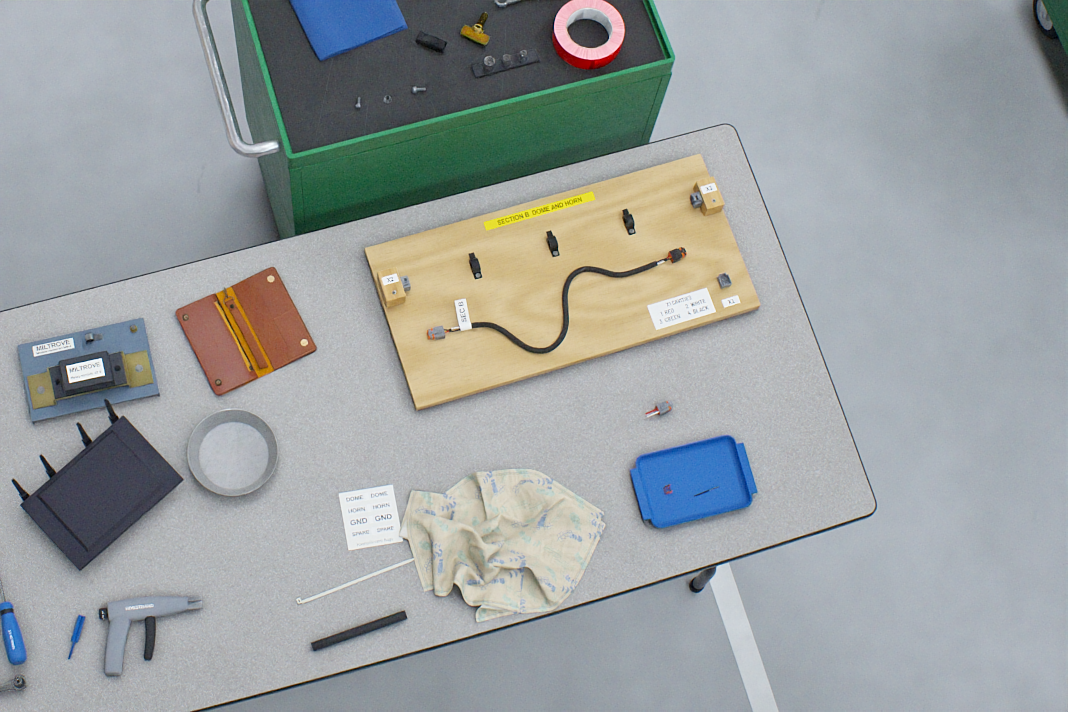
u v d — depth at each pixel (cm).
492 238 323.6
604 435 311.9
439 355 315.2
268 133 340.6
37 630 298.6
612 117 331.7
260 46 320.1
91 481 303.7
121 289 322.5
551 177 330.8
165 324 320.0
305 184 320.8
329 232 326.7
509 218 325.1
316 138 313.0
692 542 304.3
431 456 310.6
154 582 302.0
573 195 326.8
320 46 318.7
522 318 317.8
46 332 319.4
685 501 306.8
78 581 302.0
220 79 324.0
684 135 334.0
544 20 321.8
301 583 302.0
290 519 306.3
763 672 367.0
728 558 303.2
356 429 312.5
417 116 314.6
